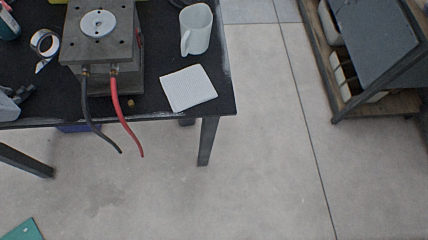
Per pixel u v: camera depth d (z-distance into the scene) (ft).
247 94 6.358
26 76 2.984
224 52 3.253
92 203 5.183
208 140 4.086
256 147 5.822
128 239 4.954
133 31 2.505
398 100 5.962
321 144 5.925
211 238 5.032
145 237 4.983
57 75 3.009
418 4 3.686
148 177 5.443
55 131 5.747
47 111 2.822
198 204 5.274
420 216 5.388
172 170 5.526
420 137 6.119
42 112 2.815
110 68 2.425
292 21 7.400
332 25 6.233
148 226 5.064
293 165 5.695
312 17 6.877
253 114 6.147
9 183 5.259
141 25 3.366
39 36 2.819
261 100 6.309
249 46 6.957
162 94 2.972
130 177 5.424
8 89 2.712
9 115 2.435
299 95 6.419
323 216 5.294
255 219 5.210
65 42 2.386
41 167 4.954
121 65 2.579
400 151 5.951
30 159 4.613
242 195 5.387
